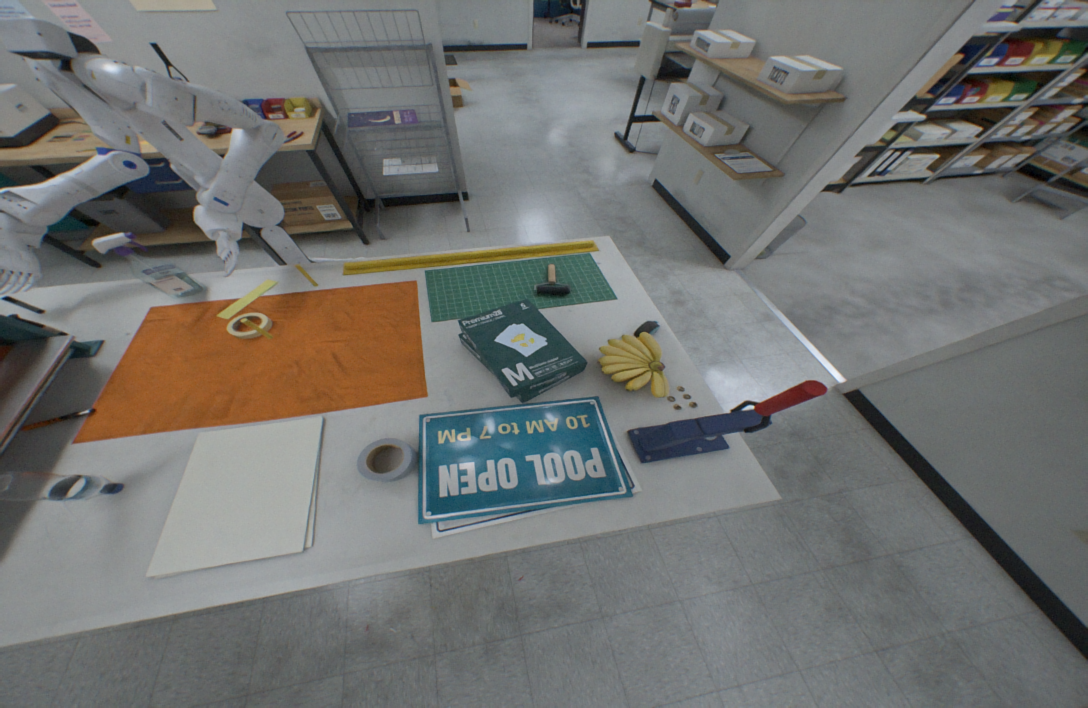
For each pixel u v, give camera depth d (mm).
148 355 967
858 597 1323
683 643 1234
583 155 3600
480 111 4312
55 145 1800
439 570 1359
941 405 1467
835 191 3210
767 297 2330
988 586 1350
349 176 2579
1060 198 3185
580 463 790
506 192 3124
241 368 944
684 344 2072
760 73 1657
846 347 2074
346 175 2568
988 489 1379
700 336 2112
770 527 1468
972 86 2575
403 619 1265
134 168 1054
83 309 1072
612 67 5534
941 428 1485
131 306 1082
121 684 1152
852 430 1745
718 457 810
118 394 891
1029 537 1296
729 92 2163
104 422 843
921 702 1150
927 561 1399
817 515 1499
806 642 1240
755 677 1182
